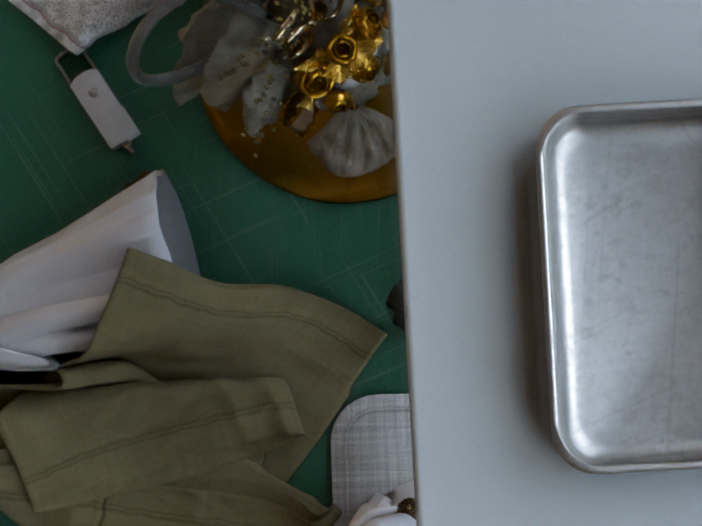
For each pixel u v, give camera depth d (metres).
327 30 0.941
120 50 1.013
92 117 1.004
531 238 0.593
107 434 0.995
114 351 0.949
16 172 1.013
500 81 0.593
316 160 1.009
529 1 0.593
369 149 0.989
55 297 0.970
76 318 0.949
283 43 0.914
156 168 1.013
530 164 0.593
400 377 1.013
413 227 0.593
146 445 0.998
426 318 0.593
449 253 0.593
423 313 0.593
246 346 0.997
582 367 0.590
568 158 0.590
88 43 1.000
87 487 0.995
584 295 0.590
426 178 0.593
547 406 0.593
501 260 0.593
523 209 0.593
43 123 1.013
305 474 1.013
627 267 0.590
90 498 0.995
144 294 0.938
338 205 1.013
